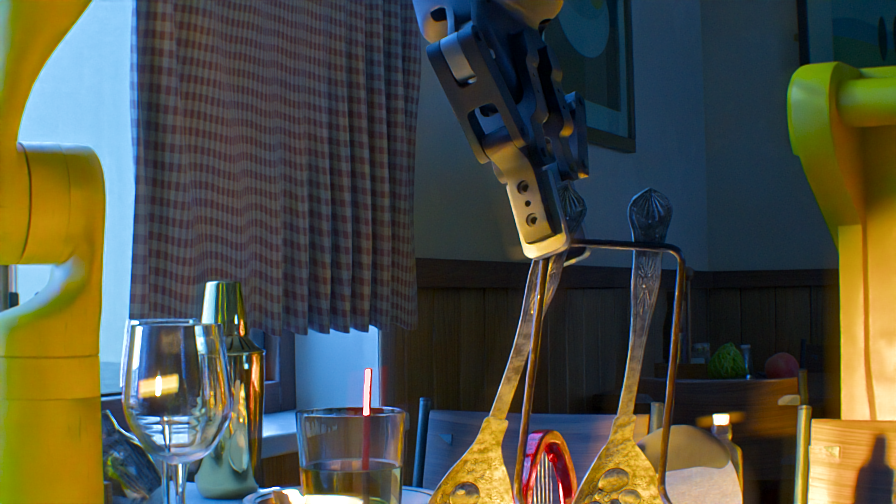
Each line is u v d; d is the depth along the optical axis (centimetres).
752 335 395.7
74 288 95.8
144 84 156.6
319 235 189.7
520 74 62.9
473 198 249.9
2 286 114.0
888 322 194.1
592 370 306.7
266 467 186.0
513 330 265.7
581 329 300.6
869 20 379.2
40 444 93.4
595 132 304.9
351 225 195.9
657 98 358.4
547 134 65.1
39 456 93.4
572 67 295.8
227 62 172.1
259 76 176.5
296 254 184.4
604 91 315.0
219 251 169.1
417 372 228.1
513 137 60.3
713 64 401.7
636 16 344.0
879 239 194.8
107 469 122.1
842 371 196.4
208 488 140.2
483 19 62.0
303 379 223.6
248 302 173.5
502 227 261.8
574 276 291.5
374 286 205.1
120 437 124.7
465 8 62.8
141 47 156.2
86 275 95.8
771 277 391.3
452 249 241.4
